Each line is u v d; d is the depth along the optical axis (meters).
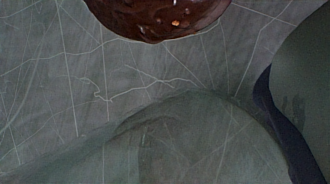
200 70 0.211
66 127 0.250
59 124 0.252
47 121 0.254
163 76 0.220
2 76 0.259
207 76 0.211
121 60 0.226
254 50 0.199
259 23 0.196
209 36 0.206
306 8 0.187
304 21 0.052
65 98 0.246
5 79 0.259
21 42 0.248
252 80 0.203
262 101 0.053
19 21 0.245
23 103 0.258
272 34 0.195
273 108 0.051
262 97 0.053
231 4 0.198
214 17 0.200
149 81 0.223
